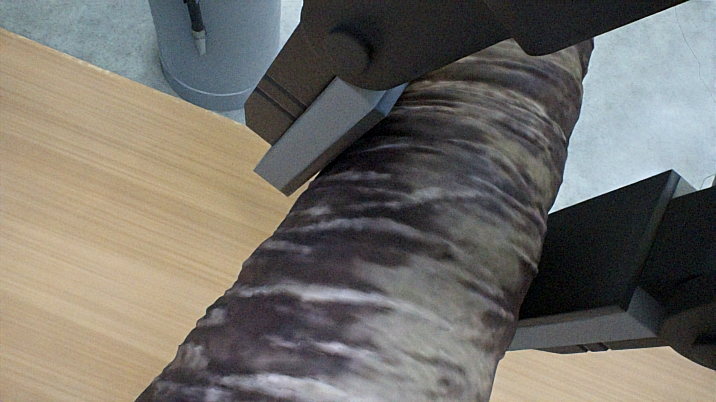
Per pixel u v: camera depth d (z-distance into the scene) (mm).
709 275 73
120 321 186
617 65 1310
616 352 200
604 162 1228
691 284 75
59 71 211
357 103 75
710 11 1384
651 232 86
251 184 205
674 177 90
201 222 199
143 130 207
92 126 206
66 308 185
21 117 204
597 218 97
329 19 65
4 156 199
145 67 1184
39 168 199
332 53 66
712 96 1309
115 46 1191
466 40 58
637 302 82
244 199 203
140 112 209
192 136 209
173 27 980
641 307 82
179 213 199
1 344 180
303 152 90
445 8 56
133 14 1219
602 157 1231
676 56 1334
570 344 94
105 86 211
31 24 1186
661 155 1248
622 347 96
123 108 209
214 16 933
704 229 79
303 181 97
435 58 62
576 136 1241
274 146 96
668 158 1247
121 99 210
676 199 88
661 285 80
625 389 196
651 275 81
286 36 1243
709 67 1333
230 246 197
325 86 83
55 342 182
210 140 209
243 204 203
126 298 188
